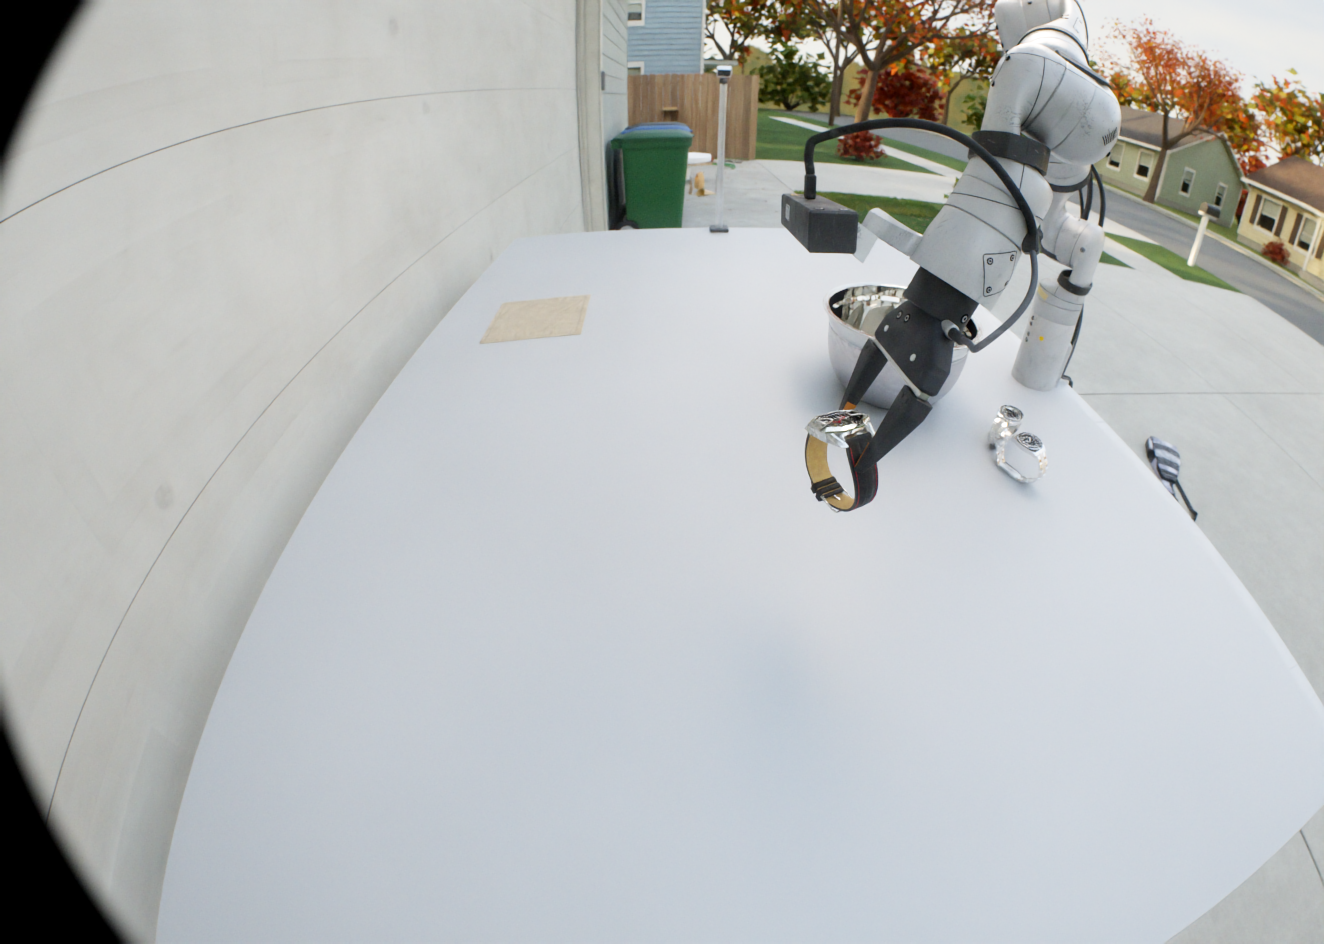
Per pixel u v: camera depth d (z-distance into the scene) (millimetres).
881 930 273
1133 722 397
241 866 204
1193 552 583
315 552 504
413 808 309
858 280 1307
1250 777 317
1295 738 335
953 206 339
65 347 213
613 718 410
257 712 328
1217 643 459
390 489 608
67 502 220
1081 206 756
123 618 283
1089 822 324
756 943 266
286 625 416
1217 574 548
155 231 334
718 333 1006
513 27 1696
